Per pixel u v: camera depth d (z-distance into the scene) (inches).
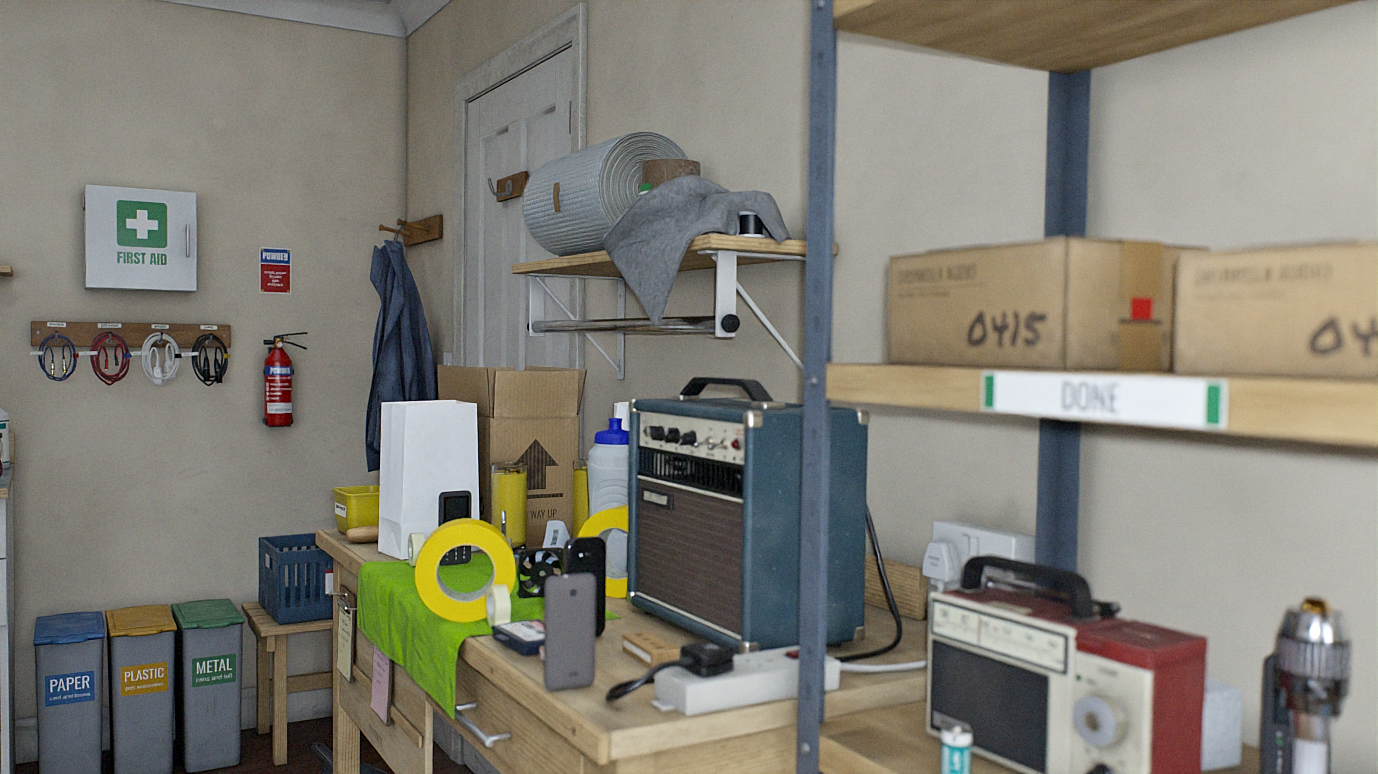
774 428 51.07
